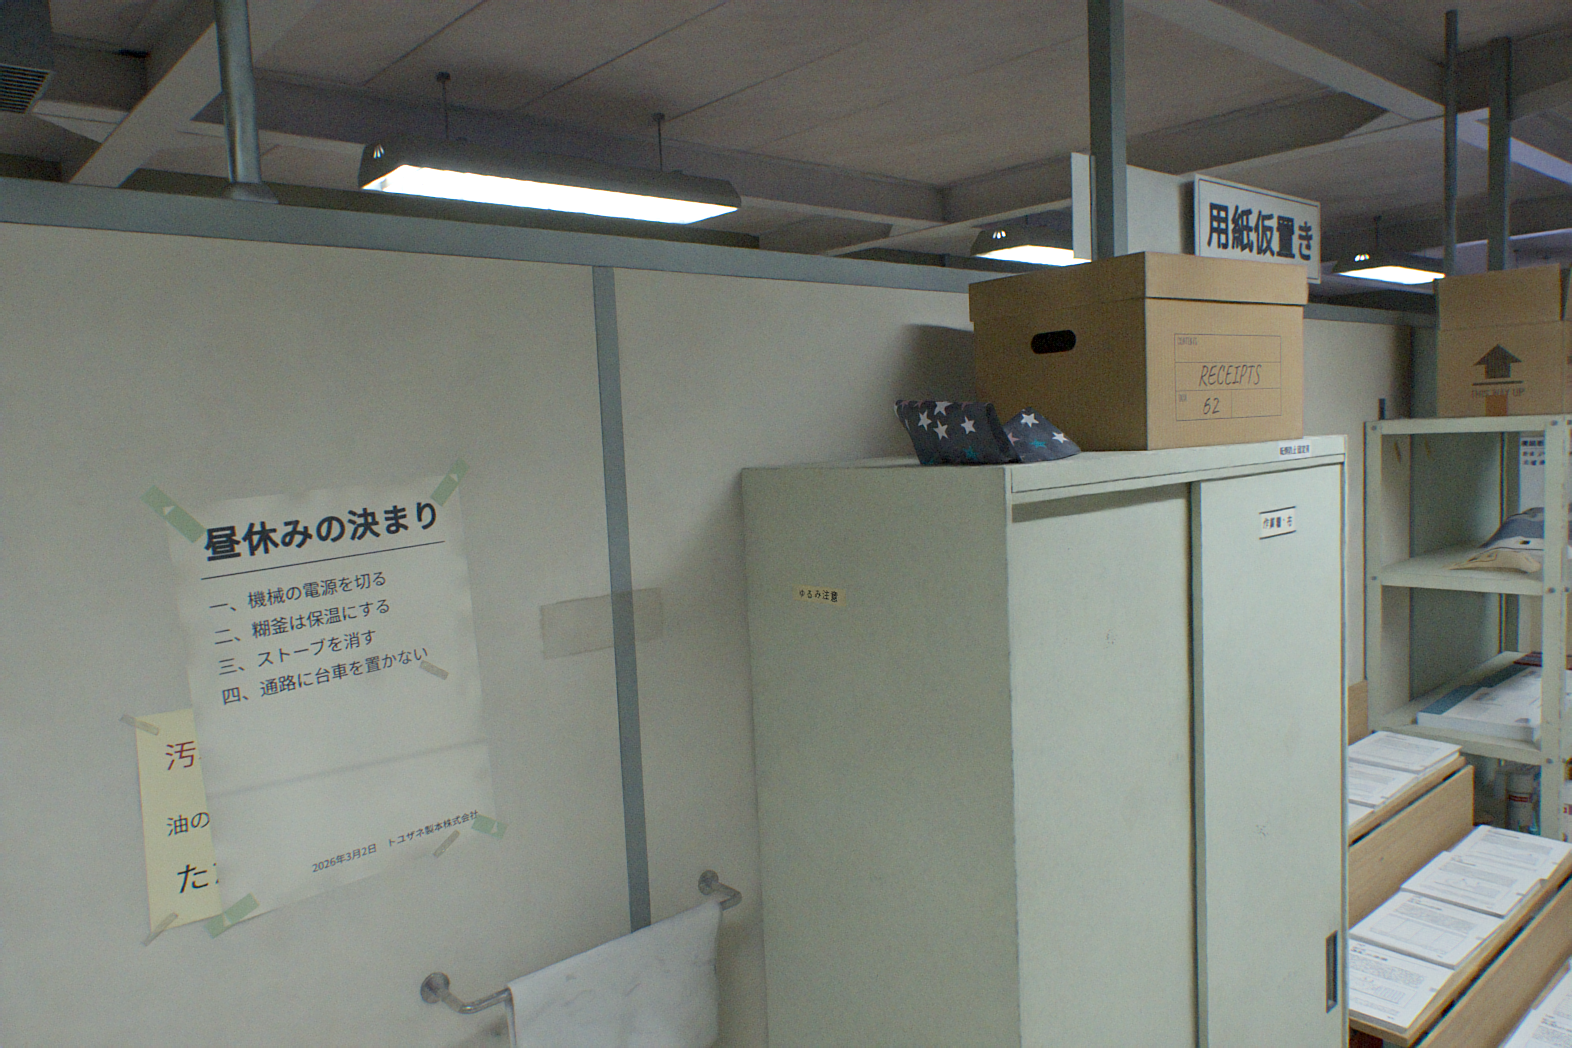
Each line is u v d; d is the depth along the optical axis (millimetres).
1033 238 5332
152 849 1051
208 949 1089
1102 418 1506
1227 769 1551
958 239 7198
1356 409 2900
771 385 1551
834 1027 1469
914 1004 1353
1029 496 1214
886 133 4491
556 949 1350
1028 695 1267
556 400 1326
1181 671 1497
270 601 1114
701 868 1496
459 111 3896
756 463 1537
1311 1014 1768
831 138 4531
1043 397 1586
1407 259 6979
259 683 1109
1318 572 1731
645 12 3089
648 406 1414
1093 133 2136
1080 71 3796
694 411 1463
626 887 1416
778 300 1554
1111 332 1482
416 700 1219
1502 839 2628
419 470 1215
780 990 1549
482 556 1268
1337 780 1806
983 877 1252
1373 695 2974
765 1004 1582
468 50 3325
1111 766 1389
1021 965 1230
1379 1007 1932
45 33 1635
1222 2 2844
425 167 3315
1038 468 1220
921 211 5521
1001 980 1246
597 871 1386
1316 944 1772
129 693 1036
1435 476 3304
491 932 1292
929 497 1262
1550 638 2657
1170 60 3721
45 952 998
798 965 1514
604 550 1377
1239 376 1565
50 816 997
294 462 1127
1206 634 1499
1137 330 1449
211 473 1076
